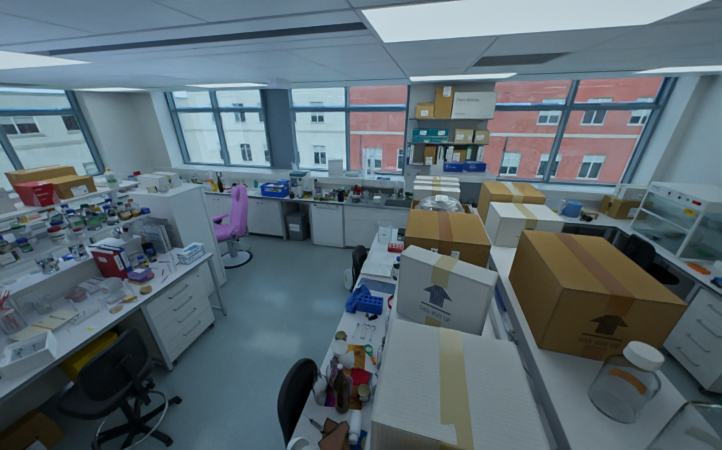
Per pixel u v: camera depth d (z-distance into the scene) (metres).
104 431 1.955
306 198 4.633
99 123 5.044
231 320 3.205
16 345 1.696
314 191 4.713
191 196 3.151
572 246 0.844
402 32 1.218
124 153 5.515
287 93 4.942
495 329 0.795
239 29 1.140
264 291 3.706
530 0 0.861
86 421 2.181
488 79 3.416
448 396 0.461
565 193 4.074
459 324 0.744
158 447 2.009
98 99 4.990
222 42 1.361
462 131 3.888
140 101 5.473
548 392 0.607
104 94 5.074
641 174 3.936
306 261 4.418
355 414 1.321
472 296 0.688
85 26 1.078
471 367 0.513
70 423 2.169
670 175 3.603
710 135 3.147
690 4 0.910
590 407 0.603
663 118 3.665
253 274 4.087
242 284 3.858
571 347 0.717
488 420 0.426
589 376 0.672
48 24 1.045
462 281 0.692
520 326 0.790
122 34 1.198
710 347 2.289
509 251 1.251
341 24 1.185
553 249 0.831
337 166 4.996
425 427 0.417
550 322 0.705
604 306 0.647
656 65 2.321
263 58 1.813
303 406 1.526
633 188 3.559
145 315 2.270
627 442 0.540
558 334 0.712
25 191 1.847
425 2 0.856
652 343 0.651
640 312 0.629
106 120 5.148
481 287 0.664
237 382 2.480
